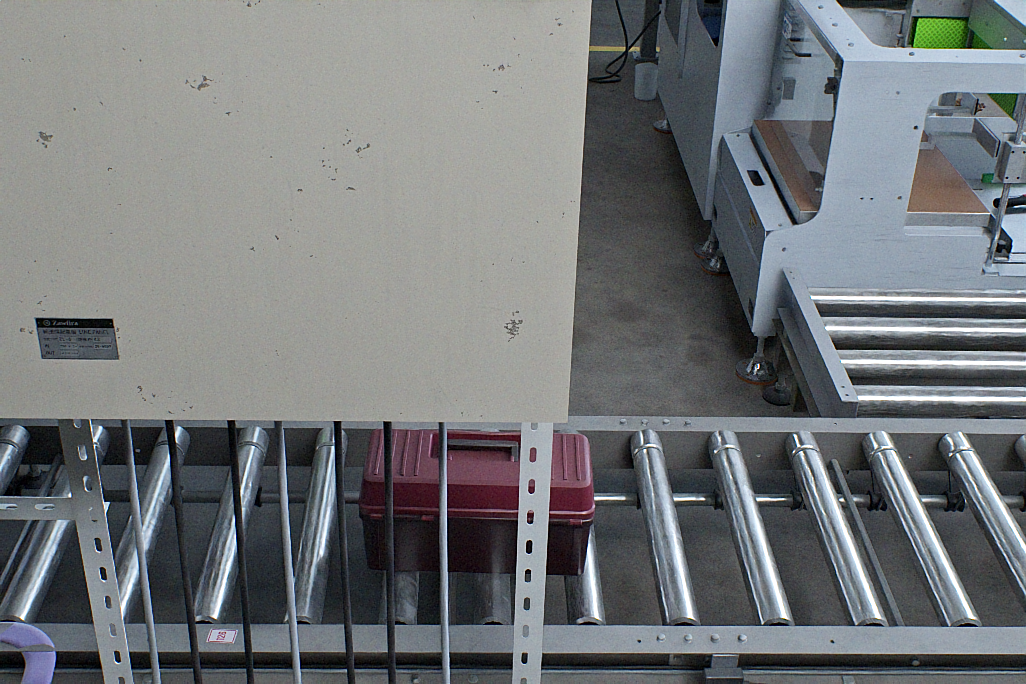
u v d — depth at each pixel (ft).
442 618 5.428
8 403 4.523
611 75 16.589
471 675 6.729
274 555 8.566
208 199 4.151
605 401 10.266
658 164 14.462
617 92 16.462
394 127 4.042
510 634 6.618
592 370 10.664
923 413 8.685
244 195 4.147
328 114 4.016
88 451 5.428
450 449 7.030
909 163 9.673
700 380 10.570
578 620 6.705
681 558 7.139
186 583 5.166
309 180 4.126
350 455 8.282
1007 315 10.348
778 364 10.153
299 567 6.997
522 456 5.486
